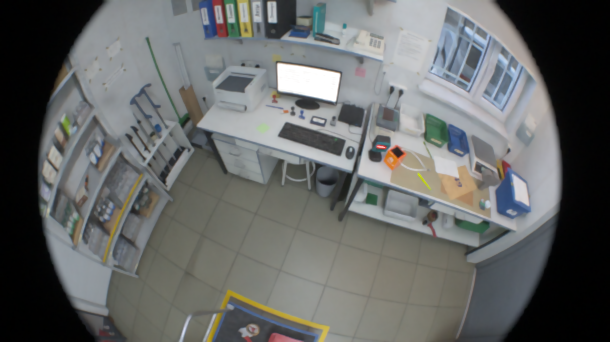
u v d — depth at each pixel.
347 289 1.632
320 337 1.408
